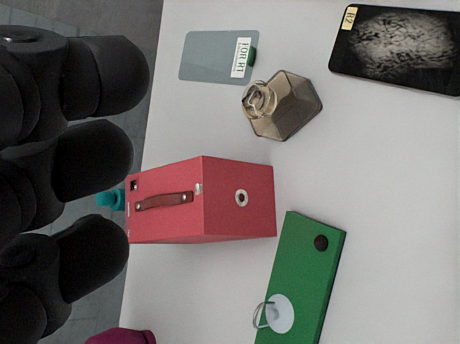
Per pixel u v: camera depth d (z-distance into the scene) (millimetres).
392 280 487
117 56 93
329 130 556
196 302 679
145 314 756
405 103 496
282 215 590
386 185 501
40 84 84
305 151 576
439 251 459
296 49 601
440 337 451
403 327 475
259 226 575
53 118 89
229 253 645
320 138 563
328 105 560
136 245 790
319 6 583
